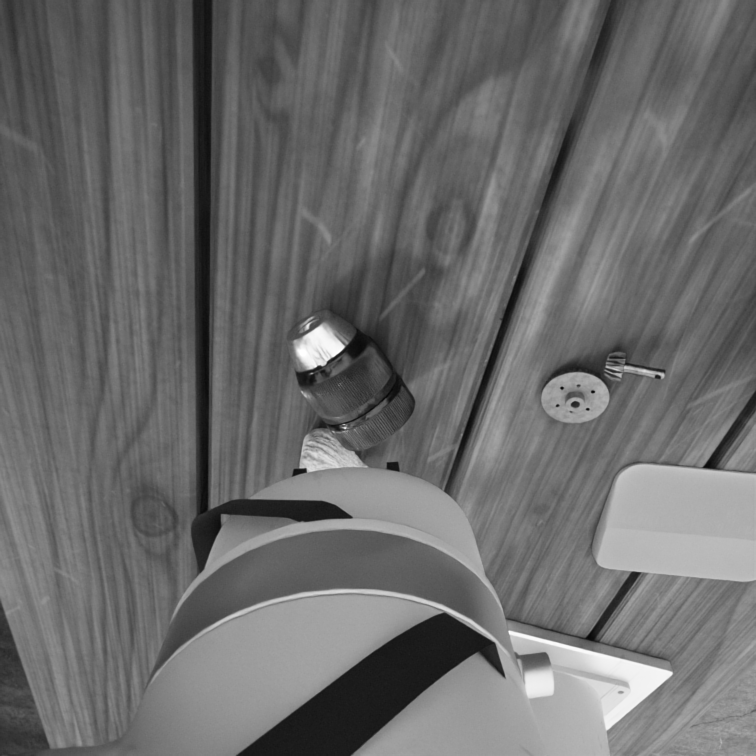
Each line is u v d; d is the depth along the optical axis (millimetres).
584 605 449
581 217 271
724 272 287
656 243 279
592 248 280
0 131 250
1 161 257
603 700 500
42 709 546
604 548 397
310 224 274
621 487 368
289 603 109
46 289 294
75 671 506
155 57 234
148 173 260
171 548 410
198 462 372
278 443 353
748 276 289
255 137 251
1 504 385
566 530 398
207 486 408
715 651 486
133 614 457
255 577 117
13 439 352
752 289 293
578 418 334
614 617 459
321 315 282
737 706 1770
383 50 232
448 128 249
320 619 104
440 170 259
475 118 247
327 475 174
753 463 362
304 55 233
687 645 481
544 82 239
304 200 267
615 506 376
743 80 238
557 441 352
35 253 282
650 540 392
